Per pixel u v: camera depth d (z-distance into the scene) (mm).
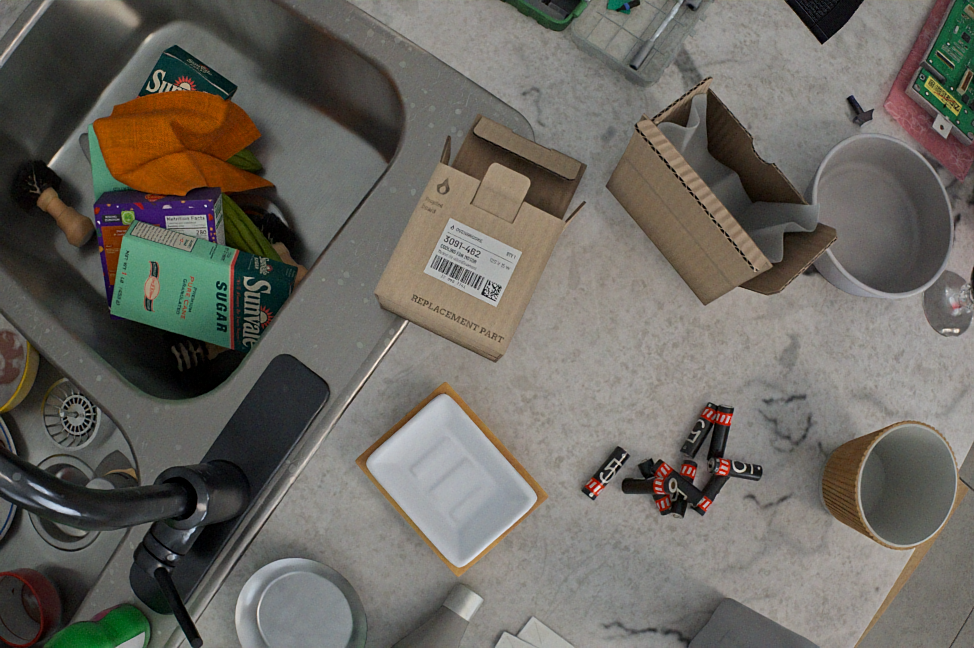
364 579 691
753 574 702
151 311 784
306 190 935
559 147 745
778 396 723
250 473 690
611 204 740
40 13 752
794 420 721
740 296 734
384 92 794
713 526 707
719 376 724
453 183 646
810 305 735
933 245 714
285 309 716
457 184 646
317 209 933
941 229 705
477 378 716
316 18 752
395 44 751
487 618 690
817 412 723
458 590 671
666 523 706
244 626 656
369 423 708
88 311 832
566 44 759
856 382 728
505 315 638
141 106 833
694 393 721
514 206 647
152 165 787
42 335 704
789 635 537
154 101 832
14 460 368
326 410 706
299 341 713
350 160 940
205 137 850
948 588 1612
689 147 716
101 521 419
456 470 681
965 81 746
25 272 763
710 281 679
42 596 792
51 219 919
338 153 941
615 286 731
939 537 1626
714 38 766
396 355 716
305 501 698
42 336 704
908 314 738
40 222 915
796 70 766
